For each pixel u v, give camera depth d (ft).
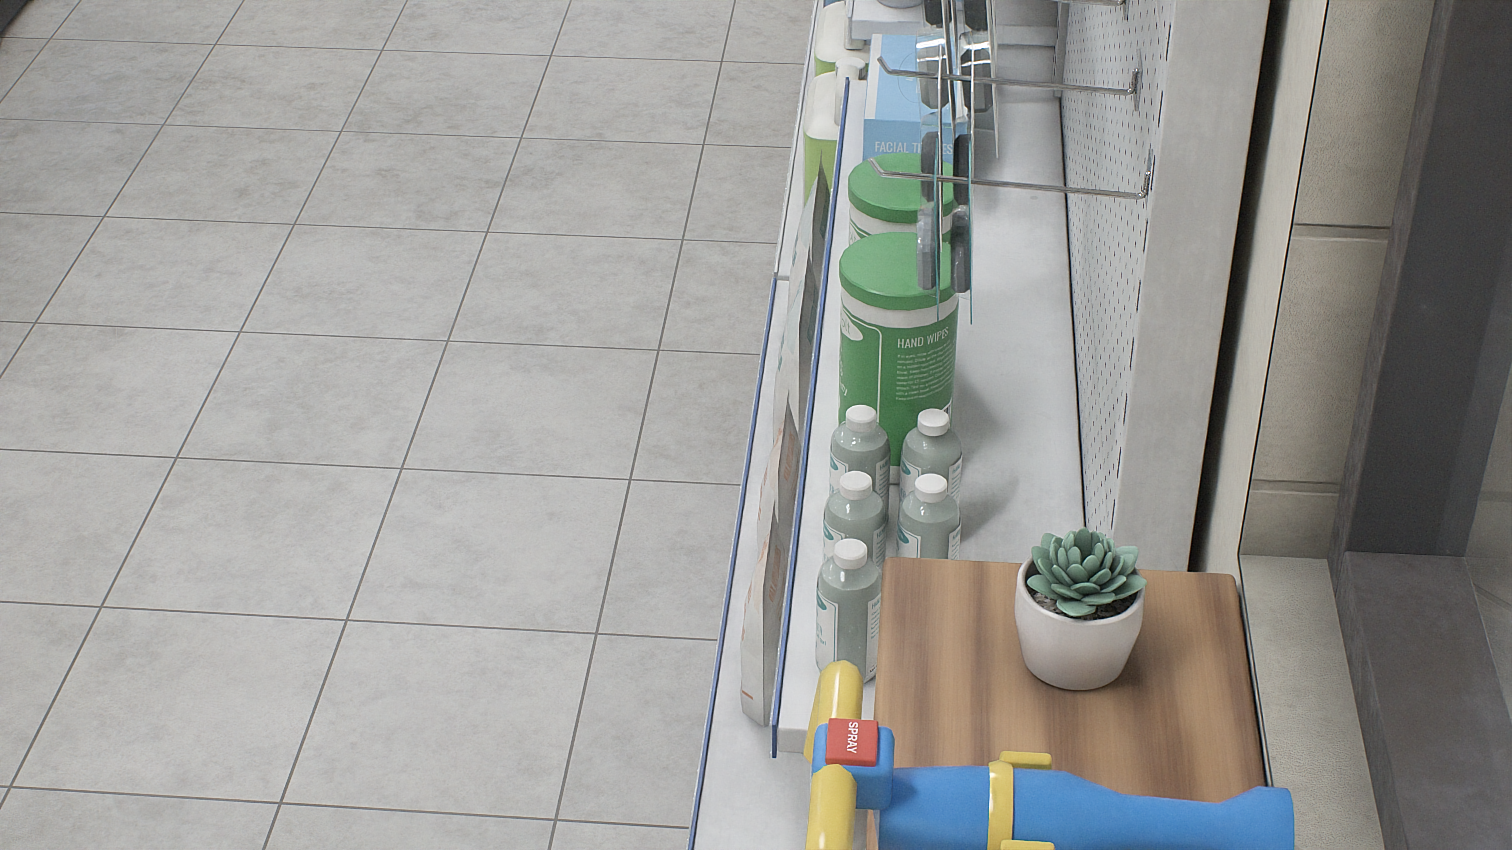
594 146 11.737
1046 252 7.997
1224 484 5.267
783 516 7.745
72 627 8.580
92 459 9.481
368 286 10.608
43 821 7.733
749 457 8.660
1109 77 6.629
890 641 4.774
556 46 12.727
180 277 10.691
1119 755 4.482
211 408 9.784
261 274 10.707
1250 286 4.999
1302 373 4.708
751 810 7.113
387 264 10.772
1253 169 5.037
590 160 11.612
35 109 12.143
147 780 7.893
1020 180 8.432
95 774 7.920
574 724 8.107
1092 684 4.618
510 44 12.754
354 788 7.849
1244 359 5.039
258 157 11.672
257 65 12.562
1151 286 5.033
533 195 11.314
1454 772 4.238
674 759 7.953
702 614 8.606
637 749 7.996
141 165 11.612
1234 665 4.700
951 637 4.782
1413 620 4.601
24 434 9.636
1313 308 4.609
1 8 12.852
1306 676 4.680
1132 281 5.612
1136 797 3.710
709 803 7.140
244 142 11.810
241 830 7.688
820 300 7.728
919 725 4.559
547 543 8.978
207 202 11.286
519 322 10.334
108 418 9.729
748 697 7.418
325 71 12.492
